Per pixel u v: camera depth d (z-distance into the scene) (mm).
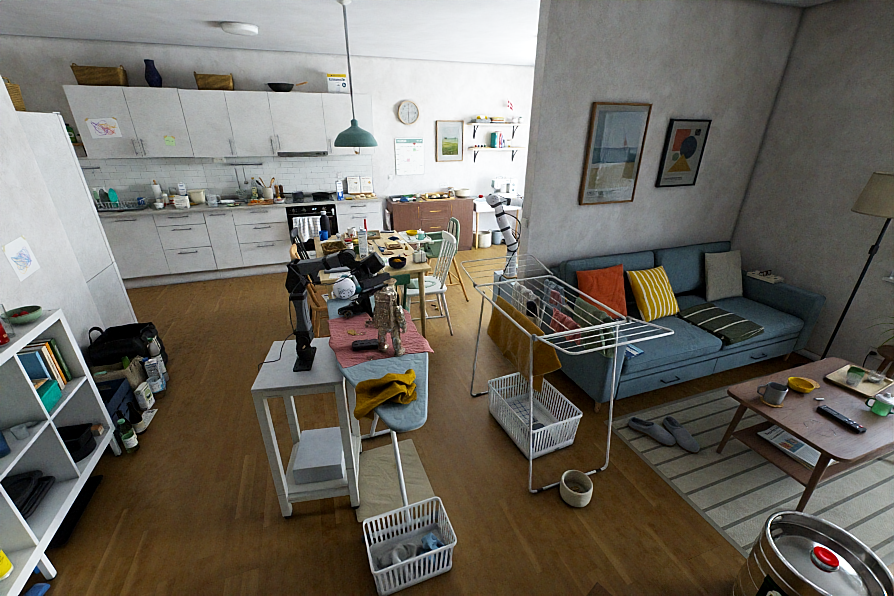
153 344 2766
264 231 4754
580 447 2299
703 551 1734
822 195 2973
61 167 2796
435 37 3891
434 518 1801
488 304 4166
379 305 1487
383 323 1517
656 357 2467
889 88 2564
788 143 3134
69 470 1820
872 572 1295
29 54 3903
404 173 5610
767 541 1341
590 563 1685
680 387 2834
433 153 5652
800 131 3048
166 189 4720
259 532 1812
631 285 2904
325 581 1617
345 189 5425
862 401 2023
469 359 3173
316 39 3987
